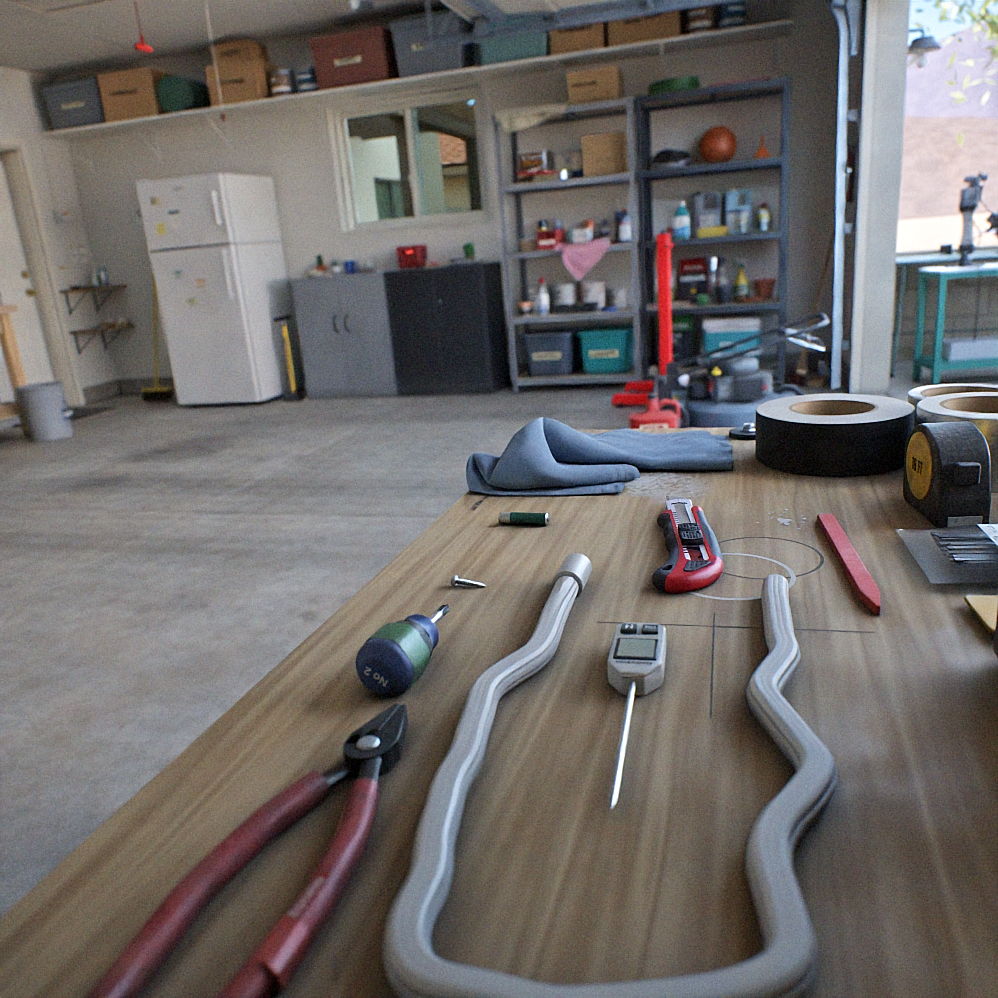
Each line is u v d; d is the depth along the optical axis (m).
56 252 6.778
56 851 1.548
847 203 5.208
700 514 0.663
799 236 5.527
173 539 3.311
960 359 4.925
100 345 7.243
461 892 0.310
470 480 0.814
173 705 2.037
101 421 6.219
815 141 5.334
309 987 0.275
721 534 0.650
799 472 0.785
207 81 6.017
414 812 0.356
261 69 5.942
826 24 5.126
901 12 4.332
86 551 3.254
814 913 0.287
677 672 0.452
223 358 6.226
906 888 0.294
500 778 0.374
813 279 5.582
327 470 4.200
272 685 0.474
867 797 0.342
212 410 6.295
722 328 5.537
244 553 3.080
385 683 0.442
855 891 0.295
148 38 5.845
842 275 4.887
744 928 0.283
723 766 0.370
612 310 5.602
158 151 6.653
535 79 5.696
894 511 0.668
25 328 6.679
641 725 0.406
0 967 0.293
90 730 1.955
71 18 5.260
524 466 0.793
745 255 5.657
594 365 5.779
